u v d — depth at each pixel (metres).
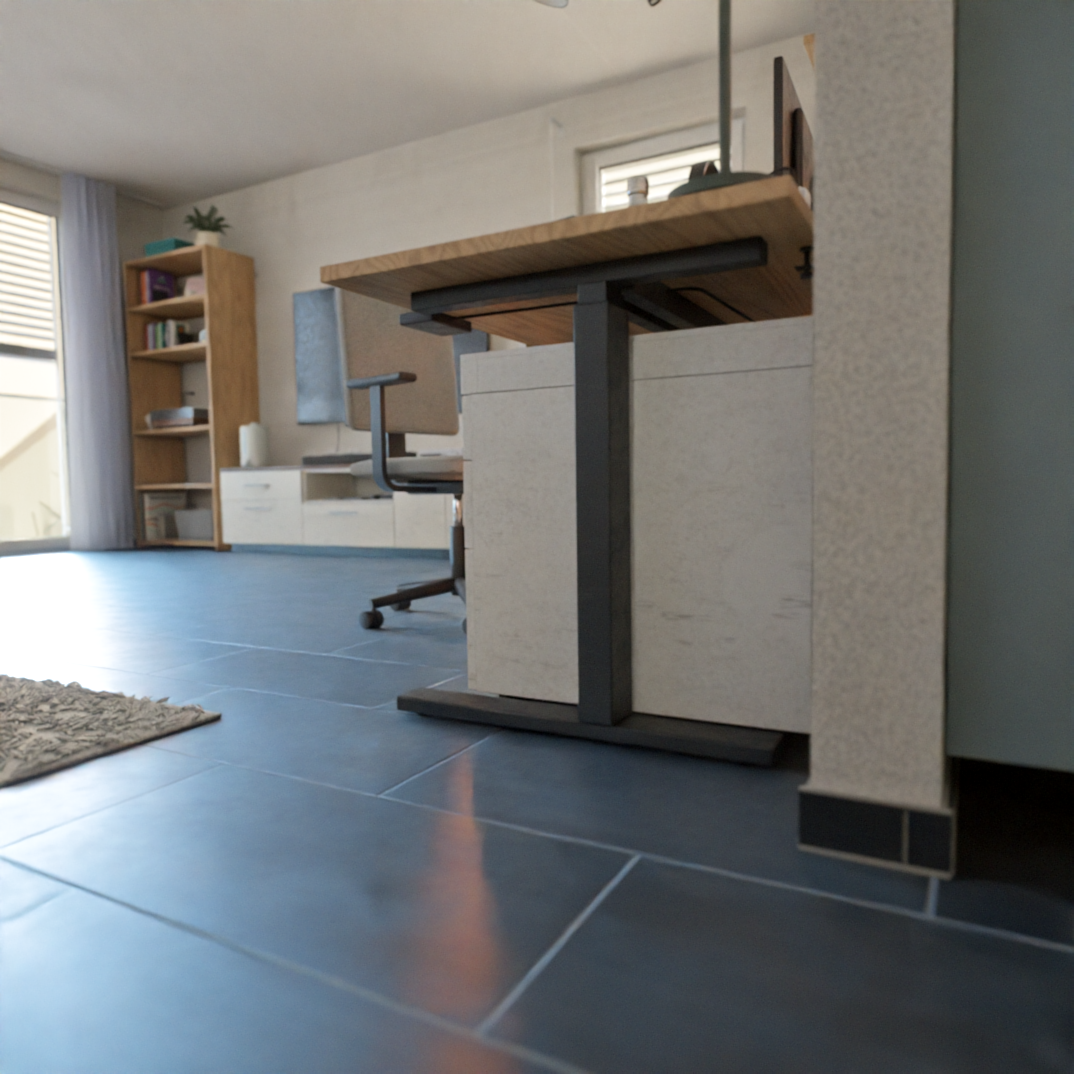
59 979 0.627
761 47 3.717
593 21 3.496
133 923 0.706
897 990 0.596
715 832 0.872
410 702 1.325
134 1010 0.588
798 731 1.119
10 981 0.625
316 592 2.977
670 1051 0.536
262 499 5.281
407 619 2.328
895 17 0.750
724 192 0.924
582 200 4.305
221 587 3.180
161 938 0.682
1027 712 0.777
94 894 0.759
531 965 0.635
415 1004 0.589
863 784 0.806
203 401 5.678
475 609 1.366
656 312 1.288
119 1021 0.576
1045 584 0.763
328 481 4.856
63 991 0.611
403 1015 0.577
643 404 1.198
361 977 0.623
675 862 0.804
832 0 0.775
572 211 4.225
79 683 1.545
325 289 4.974
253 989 0.610
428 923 0.699
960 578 0.797
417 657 1.801
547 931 0.683
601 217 0.998
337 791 1.008
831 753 0.819
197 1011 0.585
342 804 0.966
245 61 3.776
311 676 1.634
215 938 0.681
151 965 0.643
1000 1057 0.526
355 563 4.123
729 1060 0.527
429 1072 0.520
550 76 3.959
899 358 0.766
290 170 5.069
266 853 0.839
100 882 0.782
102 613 2.540
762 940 0.665
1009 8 0.748
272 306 5.301
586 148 4.216
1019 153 0.751
